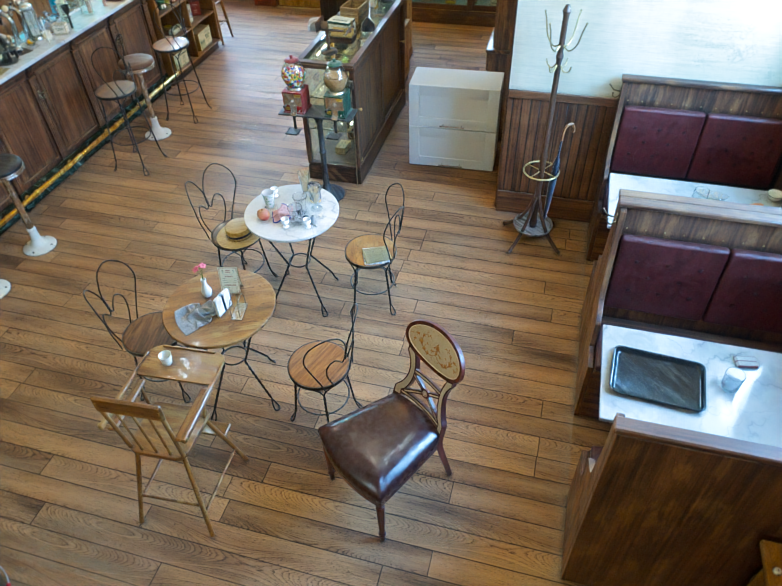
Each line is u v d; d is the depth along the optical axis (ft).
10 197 15.497
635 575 9.290
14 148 17.033
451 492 11.146
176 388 13.039
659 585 9.299
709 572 8.689
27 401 12.916
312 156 18.167
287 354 13.621
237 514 10.971
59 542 10.704
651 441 7.158
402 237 16.439
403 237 16.437
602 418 9.252
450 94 17.214
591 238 15.078
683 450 7.104
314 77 23.570
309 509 10.997
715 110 13.641
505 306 14.474
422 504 10.998
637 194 10.467
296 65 16.246
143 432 9.305
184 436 9.184
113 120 20.606
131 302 14.968
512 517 10.773
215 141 20.353
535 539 10.481
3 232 17.100
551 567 10.138
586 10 13.210
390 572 10.161
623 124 14.194
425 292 14.898
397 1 19.130
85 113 19.376
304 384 11.086
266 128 20.867
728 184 14.689
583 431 11.974
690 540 8.284
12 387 13.196
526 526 10.649
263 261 14.915
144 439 9.950
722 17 12.624
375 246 13.817
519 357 13.354
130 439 12.166
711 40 12.958
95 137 19.928
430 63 24.143
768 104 13.269
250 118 21.404
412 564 10.244
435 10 26.750
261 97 22.515
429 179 18.366
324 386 11.041
